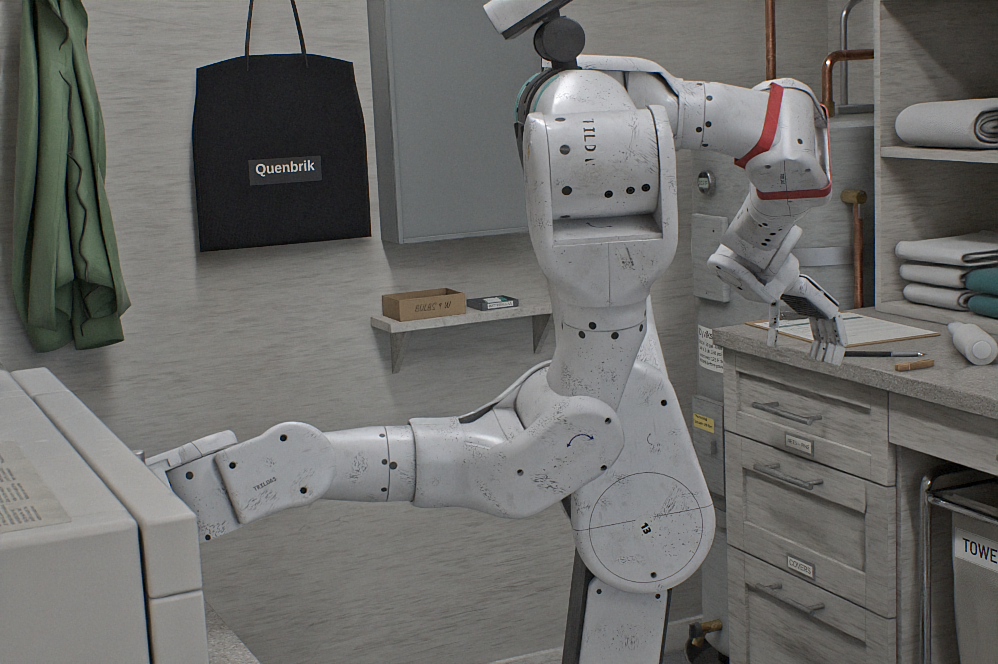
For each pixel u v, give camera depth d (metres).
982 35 3.052
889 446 2.540
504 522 3.481
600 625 1.759
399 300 3.180
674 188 1.464
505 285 3.401
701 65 3.539
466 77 3.188
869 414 2.584
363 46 3.187
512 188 3.267
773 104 1.953
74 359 3.021
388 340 3.300
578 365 1.517
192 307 3.107
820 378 2.684
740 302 3.216
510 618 3.522
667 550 1.693
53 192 2.798
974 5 3.033
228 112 3.028
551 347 3.472
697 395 3.375
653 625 1.763
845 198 3.104
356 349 3.271
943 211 3.070
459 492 1.531
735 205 3.187
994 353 2.498
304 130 3.095
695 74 3.536
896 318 2.959
